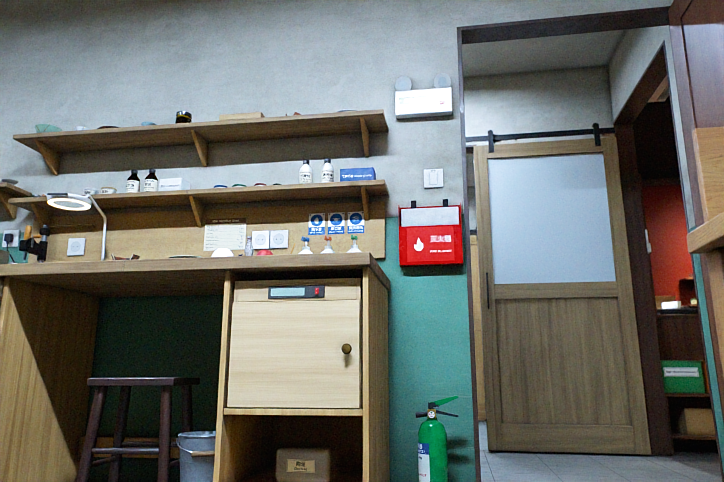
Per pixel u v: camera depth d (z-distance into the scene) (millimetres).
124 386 2387
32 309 2290
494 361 3724
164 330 2659
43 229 2781
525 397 3655
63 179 2928
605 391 3590
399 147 2677
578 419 3578
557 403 3618
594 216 3845
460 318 2457
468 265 2499
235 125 2633
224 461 1935
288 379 1927
